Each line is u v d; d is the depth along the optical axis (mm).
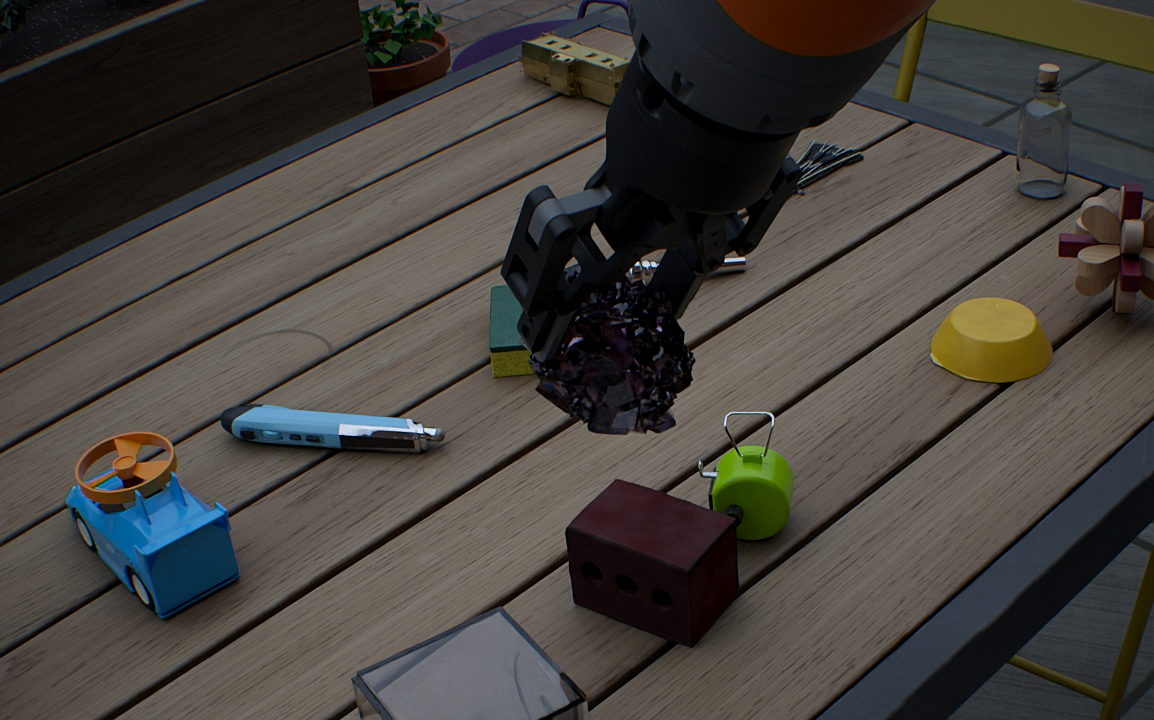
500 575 913
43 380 1104
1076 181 1256
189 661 870
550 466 991
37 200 2330
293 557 933
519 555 926
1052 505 938
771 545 921
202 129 2494
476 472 989
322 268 1202
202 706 840
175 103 2437
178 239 1257
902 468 983
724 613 878
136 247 1252
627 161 665
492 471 996
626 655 856
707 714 818
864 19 563
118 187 2426
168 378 1096
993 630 866
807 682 833
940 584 887
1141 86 3165
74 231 2400
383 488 981
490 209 1262
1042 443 984
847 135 1335
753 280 1153
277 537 949
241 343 1126
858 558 908
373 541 943
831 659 845
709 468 981
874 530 926
